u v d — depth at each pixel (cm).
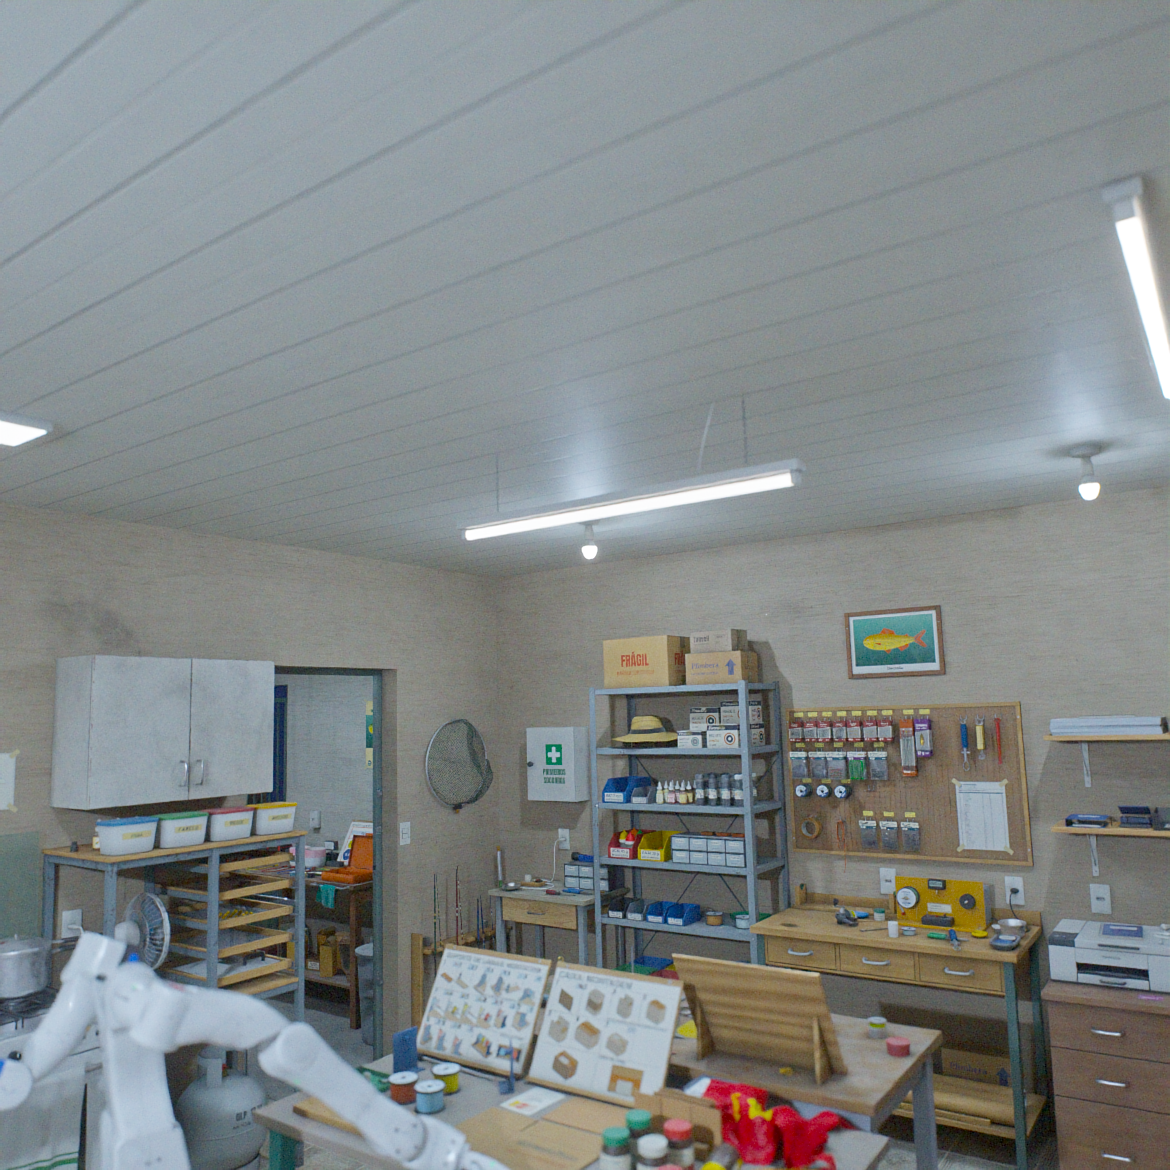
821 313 209.0
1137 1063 327.0
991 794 416.9
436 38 120.0
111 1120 189.8
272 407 261.4
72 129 135.6
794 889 467.3
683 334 218.8
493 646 591.5
